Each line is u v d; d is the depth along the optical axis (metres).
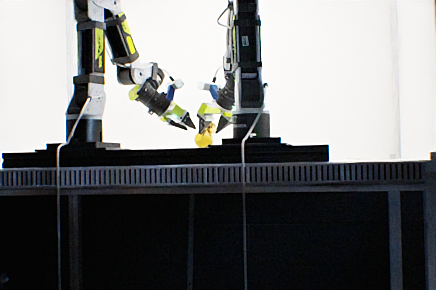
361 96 2.443
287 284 3.004
